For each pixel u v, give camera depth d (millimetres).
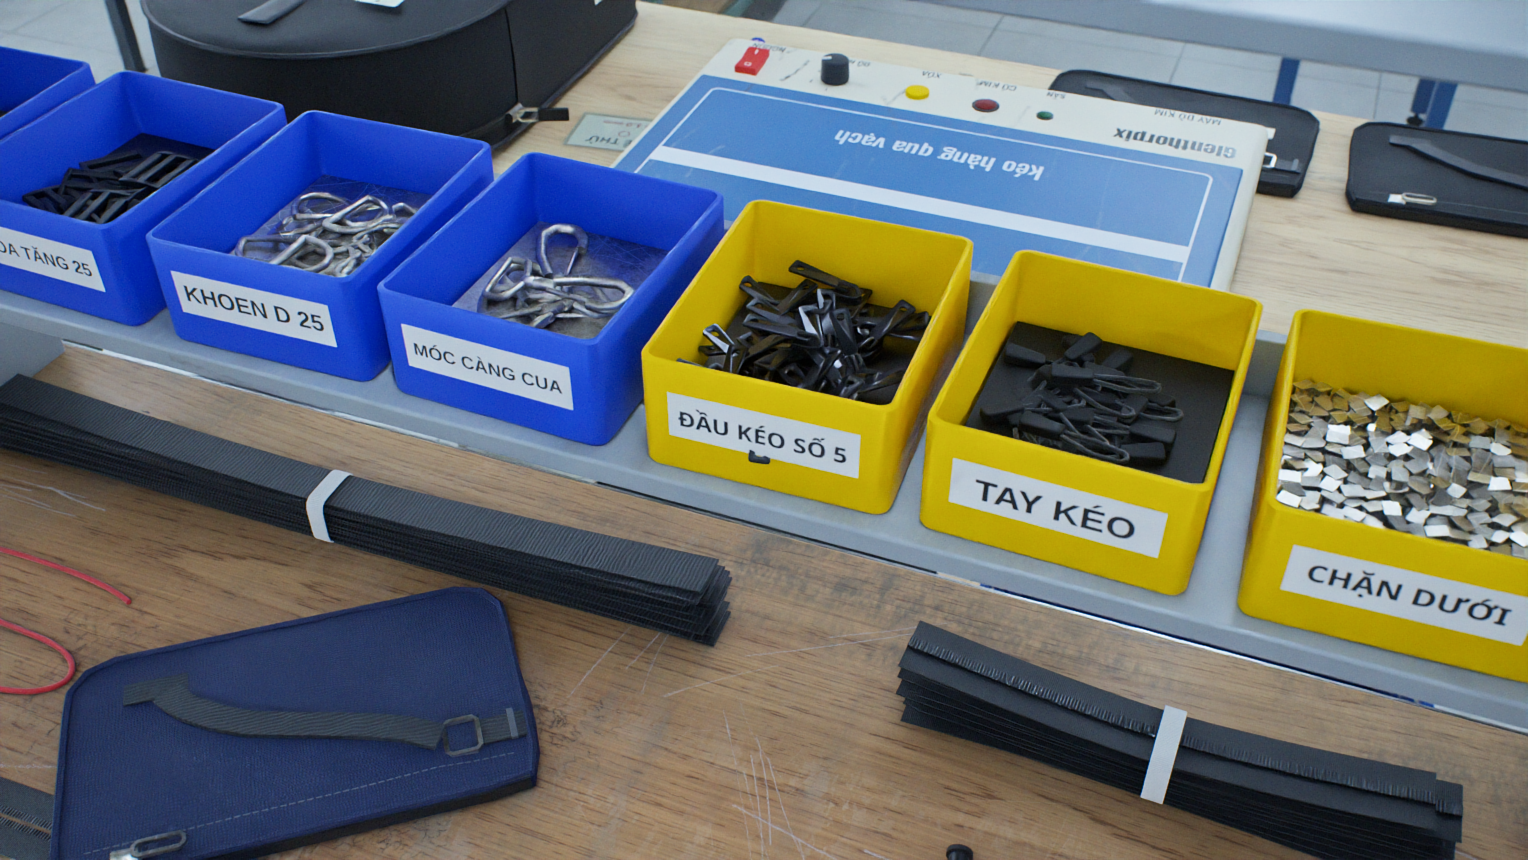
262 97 1056
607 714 725
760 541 819
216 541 820
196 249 636
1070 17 422
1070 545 553
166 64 1093
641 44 1315
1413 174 1110
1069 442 576
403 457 876
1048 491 541
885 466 567
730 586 792
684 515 836
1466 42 388
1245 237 1062
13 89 807
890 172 993
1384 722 720
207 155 770
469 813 680
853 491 579
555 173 703
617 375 609
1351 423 598
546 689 737
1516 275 1023
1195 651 755
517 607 781
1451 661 521
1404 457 575
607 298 659
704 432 587
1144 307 626
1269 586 528
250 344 661
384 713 707
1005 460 541
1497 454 575
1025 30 3216
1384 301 999
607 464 611
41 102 750
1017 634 765
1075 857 661
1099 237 928
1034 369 626
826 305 649
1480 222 1062
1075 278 631
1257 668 747
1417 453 573
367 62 1045
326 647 742
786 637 764
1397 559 502
